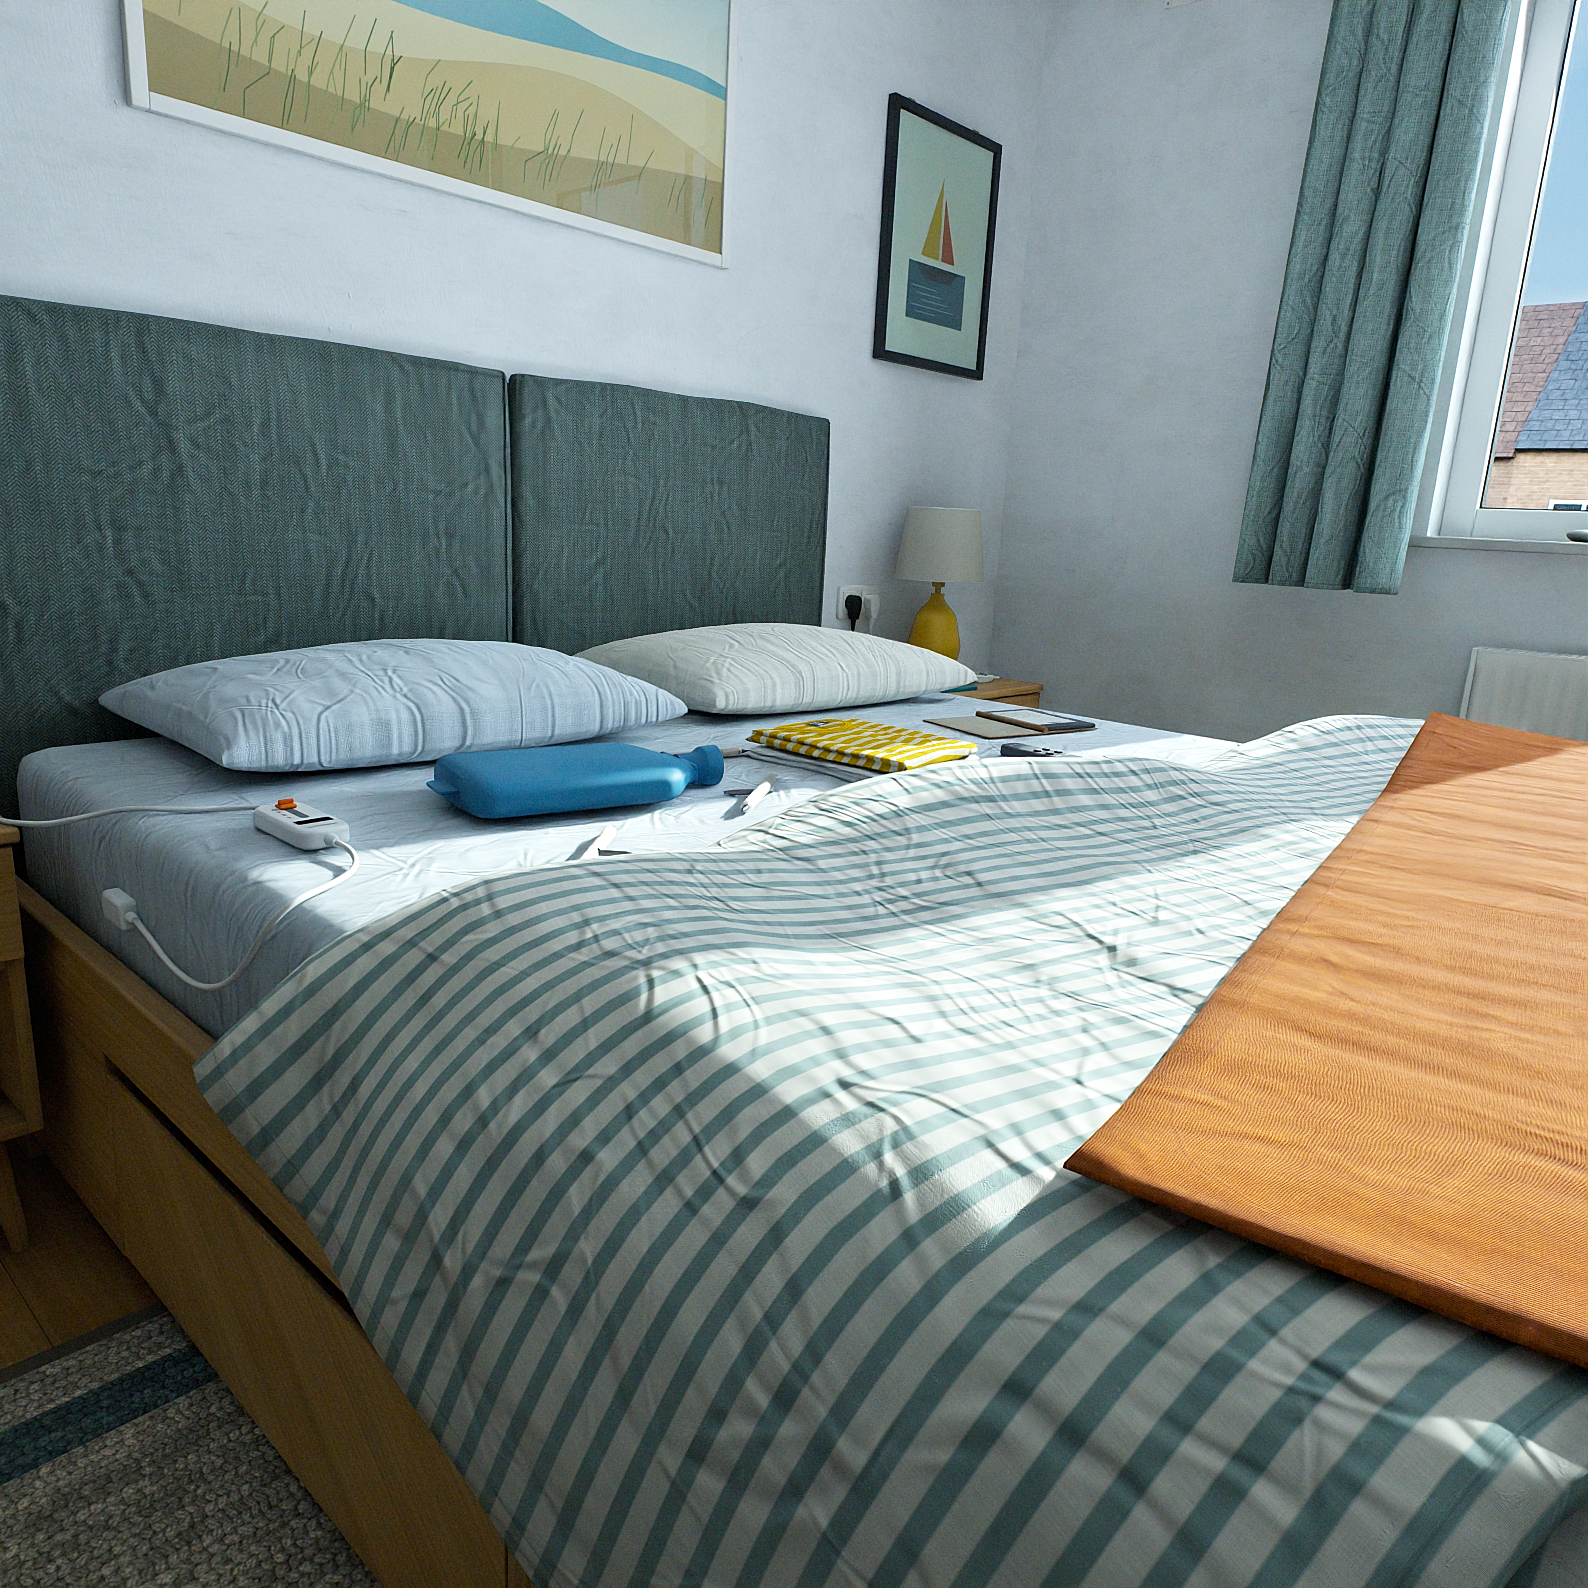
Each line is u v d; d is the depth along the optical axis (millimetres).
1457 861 983
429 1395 613
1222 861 994
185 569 1603
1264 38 2591
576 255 2054
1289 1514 358
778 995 638
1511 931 809
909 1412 430
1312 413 2444
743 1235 505
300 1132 698
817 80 2395
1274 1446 371
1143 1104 531
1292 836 1060
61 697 1525
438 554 1885
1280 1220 438
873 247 2621
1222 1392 388
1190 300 2787
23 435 1436
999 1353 423
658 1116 570
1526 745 1579
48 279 1486
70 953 1252
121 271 1544
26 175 1448
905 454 2854
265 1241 982
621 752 1356
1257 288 2679
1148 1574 370
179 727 1381
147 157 1540
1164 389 2862
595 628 2151
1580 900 888
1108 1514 382
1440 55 2212
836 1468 442
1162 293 2831
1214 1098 543
